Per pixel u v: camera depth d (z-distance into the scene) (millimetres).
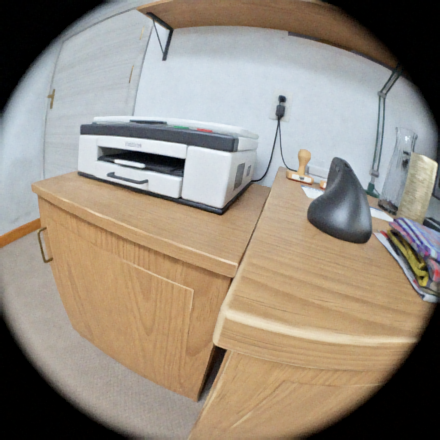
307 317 85
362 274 124
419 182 249
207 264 280
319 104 605
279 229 178
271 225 183
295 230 181
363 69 493
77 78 872
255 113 688
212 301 319
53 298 786
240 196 553
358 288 108
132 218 332
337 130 612
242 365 124
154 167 413
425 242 111
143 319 395
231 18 526
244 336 86
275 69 611
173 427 416
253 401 141
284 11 405
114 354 539
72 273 450
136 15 660
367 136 577
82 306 493
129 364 526
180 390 484
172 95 754
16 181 996
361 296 100
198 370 406
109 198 394
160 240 294
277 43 570
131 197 419
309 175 481
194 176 396
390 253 164
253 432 178
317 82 580
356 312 87
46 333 587
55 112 1000
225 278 298
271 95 649
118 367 598
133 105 804
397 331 69
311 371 109
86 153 470
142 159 481
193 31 636
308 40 526
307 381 113
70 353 562
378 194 581
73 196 370
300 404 124
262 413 145
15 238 1051
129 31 702
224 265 273
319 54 536
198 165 387
